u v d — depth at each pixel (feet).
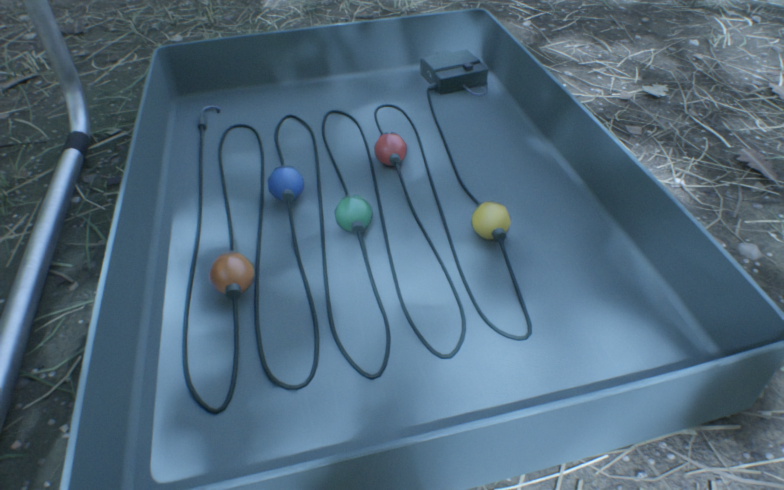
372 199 1.719
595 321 1.344
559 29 2.755
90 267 1.541
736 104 2.181
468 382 1.223
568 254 1.518
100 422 1.016
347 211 1.525
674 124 2.068
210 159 1.903
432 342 1.306
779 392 1.214
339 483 0.913
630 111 2.141
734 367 1.005
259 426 1.156
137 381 1.237
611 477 1.087
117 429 1.091
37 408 1.222
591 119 1.634
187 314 1.376
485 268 1.484
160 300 1.424
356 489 0.940
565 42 2.639
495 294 1.414
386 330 1.324
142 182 1.598
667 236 1.382
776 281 1.467
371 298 1.412
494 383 1.220
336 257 1.528
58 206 1.653
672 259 1.378
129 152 1.543
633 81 2.326
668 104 2.178
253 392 1.217
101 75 2.493
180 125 2.078
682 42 2.627
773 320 1.084
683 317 1.345
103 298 1.150
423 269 1.486
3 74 2.564
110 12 3.129
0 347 1.243
